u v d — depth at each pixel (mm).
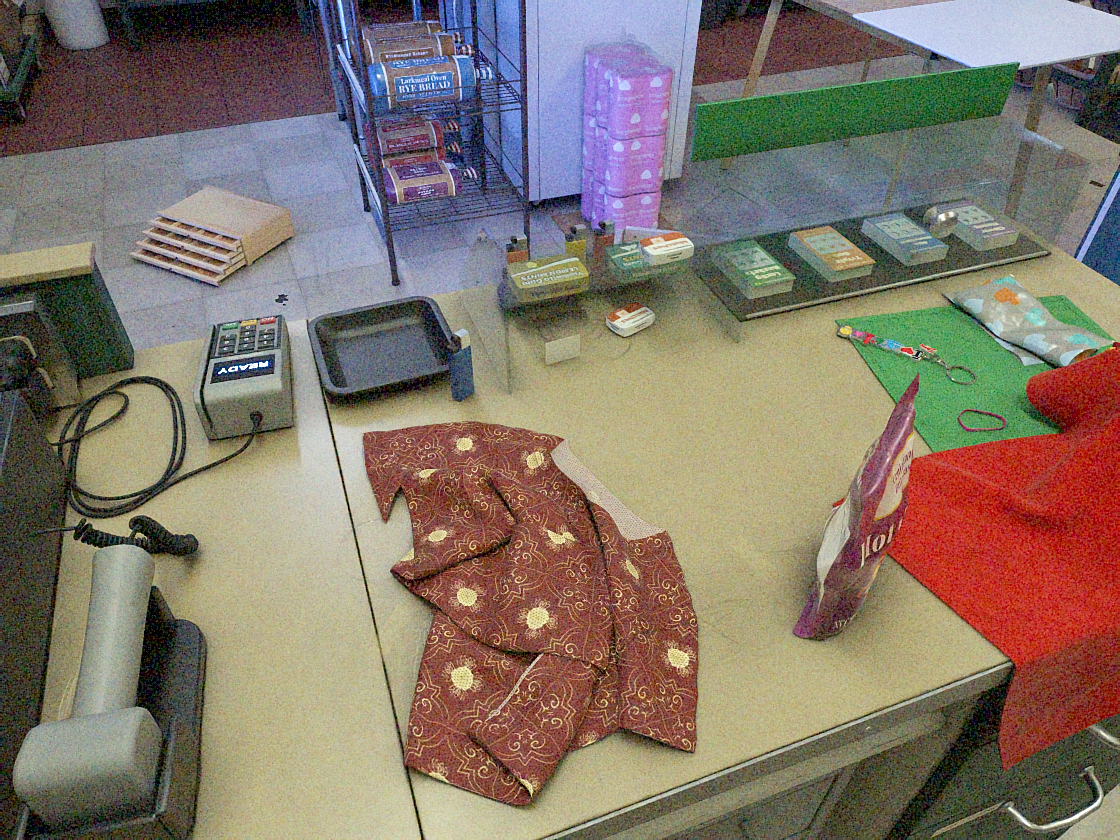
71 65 4218
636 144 2619
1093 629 639
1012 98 4026
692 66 2873
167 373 871
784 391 859
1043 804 1067
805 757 591
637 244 932
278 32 4668
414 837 519
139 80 4065
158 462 770
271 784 543
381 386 823
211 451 782
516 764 537
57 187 3197
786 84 4142
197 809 531
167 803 479
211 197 2922
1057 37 2287
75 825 484
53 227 2958
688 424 818
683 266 919
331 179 3275
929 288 1013
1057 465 715
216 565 679
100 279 824
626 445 794
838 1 2541
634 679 577
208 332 875
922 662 617
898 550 695
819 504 738
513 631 610
